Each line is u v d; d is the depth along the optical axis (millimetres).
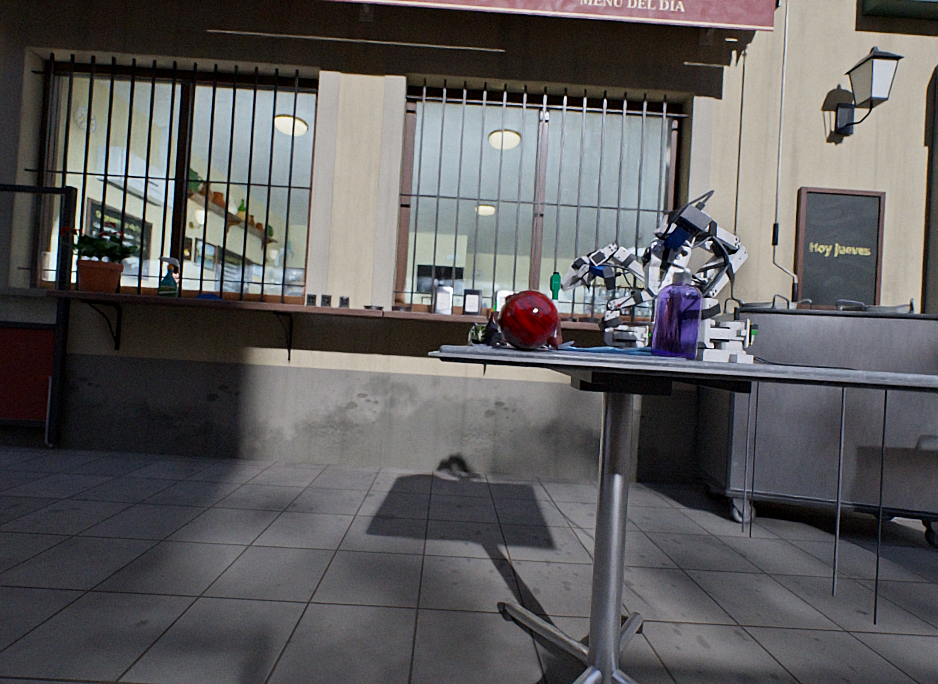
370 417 2483
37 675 884
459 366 2496
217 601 1161
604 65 2519
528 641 1077
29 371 2389
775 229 2272
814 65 2543
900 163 2543
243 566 1342
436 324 2497
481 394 2493
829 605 1324
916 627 1237
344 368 2487
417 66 2505
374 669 955
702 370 535
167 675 904
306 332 2487
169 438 2467
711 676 996
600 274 1096
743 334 776
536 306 539
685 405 2507
